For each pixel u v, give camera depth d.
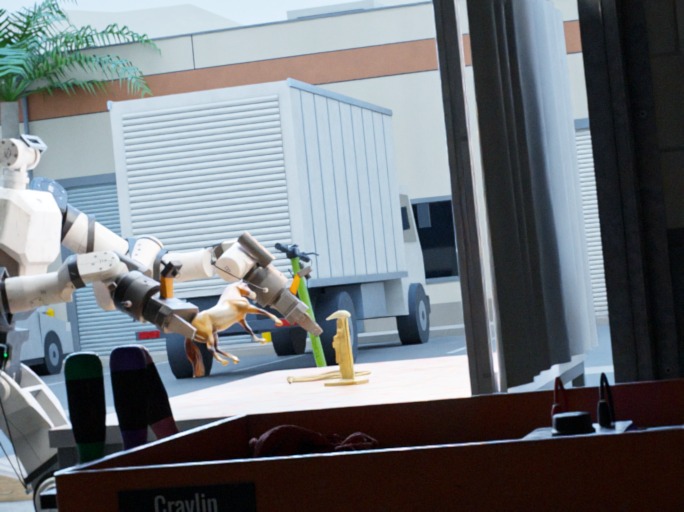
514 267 3.239
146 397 1.480
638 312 3.710
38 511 3.983
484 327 3.069
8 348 4.058
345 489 1.207
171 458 1.483
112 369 1.474
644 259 3.777
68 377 1.381
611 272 3.723
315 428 1.673
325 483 1.211
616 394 1.604
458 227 3.078
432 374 3.858
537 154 3.767
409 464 1.196
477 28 3.192
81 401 1.378
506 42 3.464
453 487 1.189
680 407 1.590
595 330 4.382
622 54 3.749
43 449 4.019
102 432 1.386
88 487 1.253
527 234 3.570
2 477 9.579
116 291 3.626
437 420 1.644
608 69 3.711
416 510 1.195
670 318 3.811
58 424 4.110
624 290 3.717
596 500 1.166
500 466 1.181
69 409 1.385
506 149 3.256
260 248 4.186
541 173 3.775
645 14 3.823
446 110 3.081
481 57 3.198
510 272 3.225
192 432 1.539
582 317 4.213
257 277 4.183
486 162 3.168
